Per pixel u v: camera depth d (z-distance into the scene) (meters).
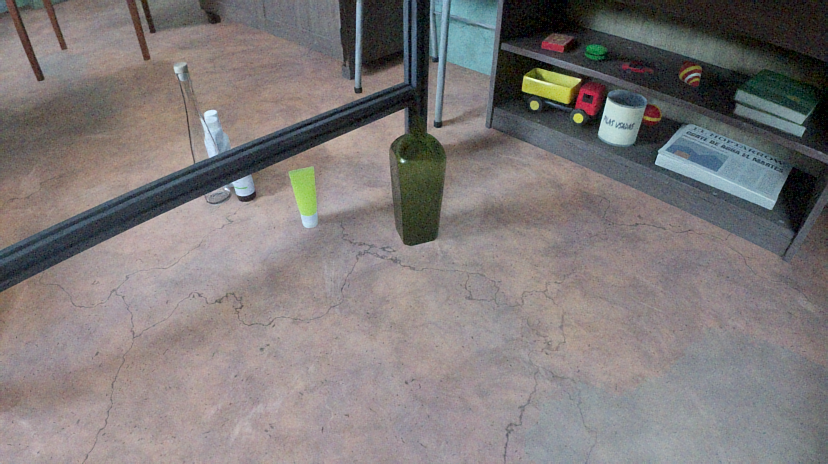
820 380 0.757
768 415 0.713
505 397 0.753
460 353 0.817
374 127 1.455
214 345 0.828
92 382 0.761
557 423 0.718
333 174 1.252
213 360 0.804
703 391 0.754
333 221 1.098
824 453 0.654
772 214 1.011
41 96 1.704
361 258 1.002
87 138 1.423
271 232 1.067
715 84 1.096
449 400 0.749
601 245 1.037
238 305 0.900
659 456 0.672
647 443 0.688
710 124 1.287
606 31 1.379
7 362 0.781
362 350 0.822
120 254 1.008
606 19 1.361
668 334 0.847
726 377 0.772
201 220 1.101
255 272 0.969
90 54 2.059
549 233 1.068
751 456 0.663
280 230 1.073
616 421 0.718
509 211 1.131
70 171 1.275
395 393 0.758
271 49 2.010
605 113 1.220
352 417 0.726
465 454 0.682
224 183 0.892
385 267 0.981
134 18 1.822
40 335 0.832
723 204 1.054
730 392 0.750
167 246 1.030
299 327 0.860
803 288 0.930
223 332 0.850
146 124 1.484
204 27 2.298
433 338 0.842
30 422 0.696
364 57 1.723
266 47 2.032
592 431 0.706
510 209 1.137
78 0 2.981
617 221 1.103
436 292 0.927
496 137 1.409
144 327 0.855
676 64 1.191
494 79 1.347
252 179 1.145
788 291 0.924
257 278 0.955
